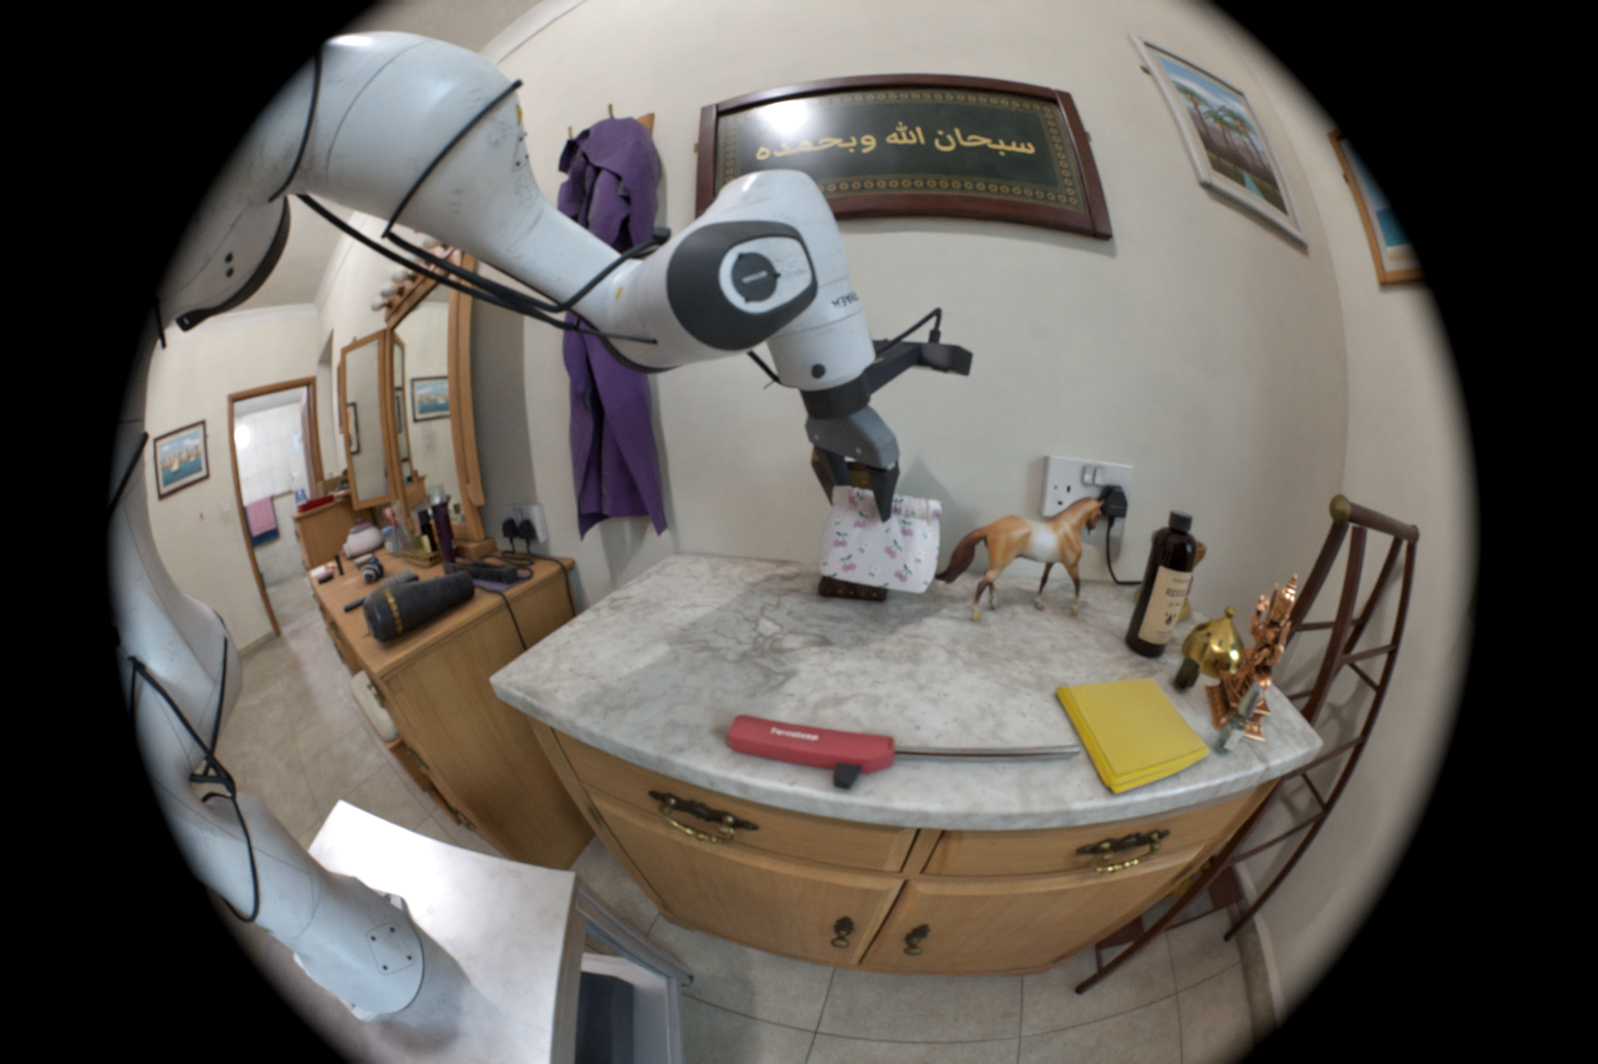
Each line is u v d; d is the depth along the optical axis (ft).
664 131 1.419
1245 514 1.241
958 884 0.860
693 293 0.592
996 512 1.753
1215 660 0.790
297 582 7.214
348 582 2.025
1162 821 0.573
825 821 0.839
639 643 1.329
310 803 1.305
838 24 0.857
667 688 1.092
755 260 0.607
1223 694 0.654
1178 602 0.901
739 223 0.588
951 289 1.467
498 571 2.095
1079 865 0.694
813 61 1.052
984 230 1.306
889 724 0.934
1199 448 1.277
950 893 0.859
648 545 2.378
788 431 1.911
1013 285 1.370
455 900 0.595
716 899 1.309
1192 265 0.939
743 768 0.809
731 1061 0.846
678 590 1.769
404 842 0.702
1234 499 1.255
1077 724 0.793
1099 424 1.457
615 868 2.321
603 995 0.894
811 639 1.357
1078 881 0.737
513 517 2.578
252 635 2.878
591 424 1.917
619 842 1.404
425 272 0.453
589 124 1.444
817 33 0.924
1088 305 1.279
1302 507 1.009
